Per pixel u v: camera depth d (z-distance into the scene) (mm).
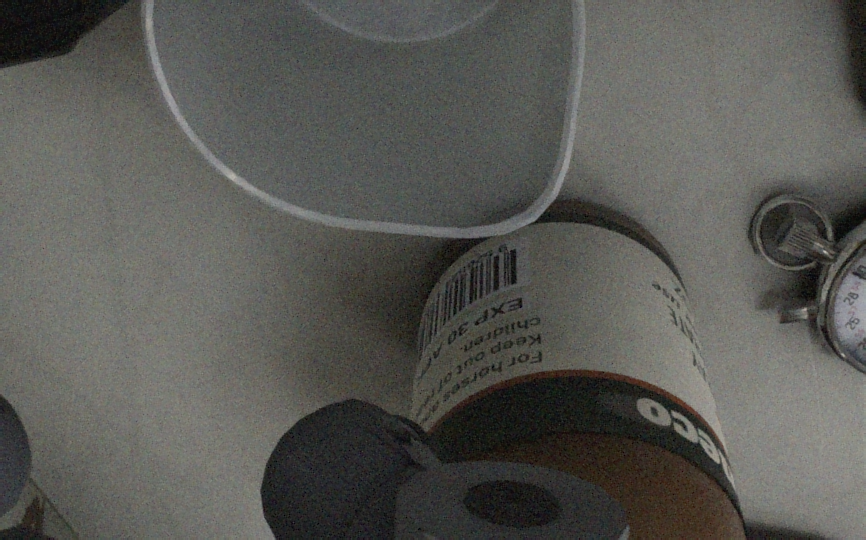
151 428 341
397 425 112
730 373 323
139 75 288
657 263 282
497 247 280
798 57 278
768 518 348
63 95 291
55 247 313
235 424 339
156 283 317
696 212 300
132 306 321
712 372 323
